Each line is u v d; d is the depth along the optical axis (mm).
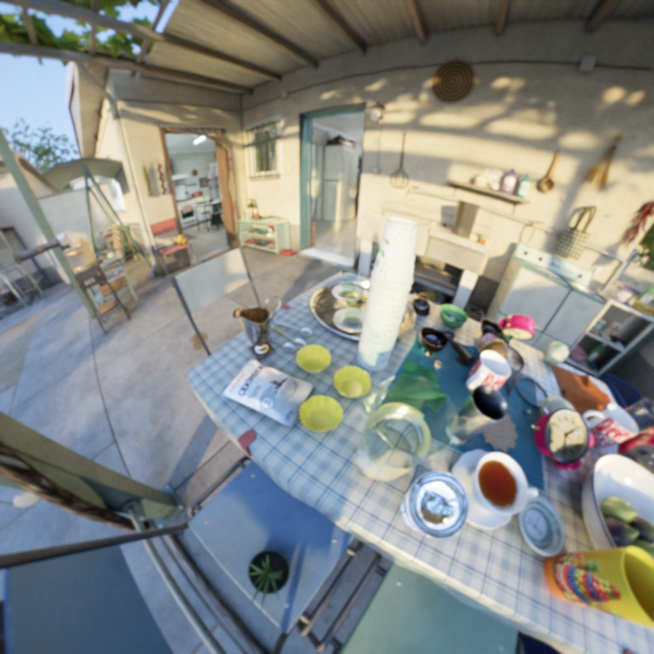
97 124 1850
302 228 3053
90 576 140
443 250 1588
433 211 1841
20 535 383
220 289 918
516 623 122
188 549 569
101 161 1500
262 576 273
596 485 205
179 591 320
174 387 1255
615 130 582
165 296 2215
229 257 925
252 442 354
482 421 277
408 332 613
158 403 1140
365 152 1868
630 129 525
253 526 419
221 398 423
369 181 2052
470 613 233
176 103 1597
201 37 913
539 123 859
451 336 577
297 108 1898
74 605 100
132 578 181
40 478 221
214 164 6577
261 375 434
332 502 276
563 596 111
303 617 264
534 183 1116
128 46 830
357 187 6121
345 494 287
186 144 4026
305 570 341
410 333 609
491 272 1770
